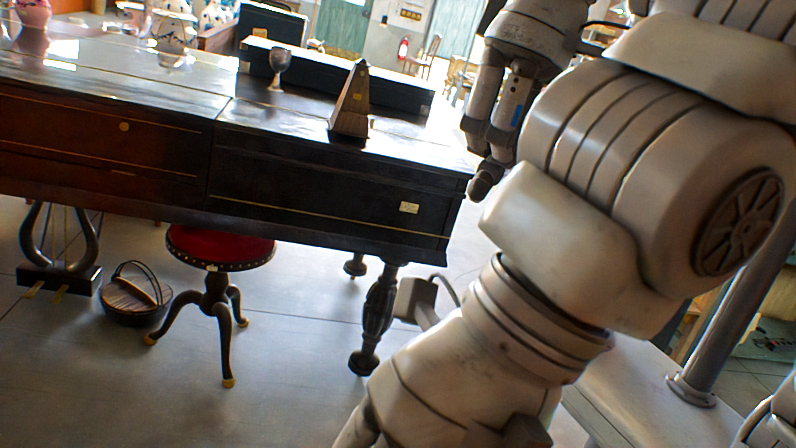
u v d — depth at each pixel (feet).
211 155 4.664
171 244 5.298
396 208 5.137
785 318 10.586
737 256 0.608
